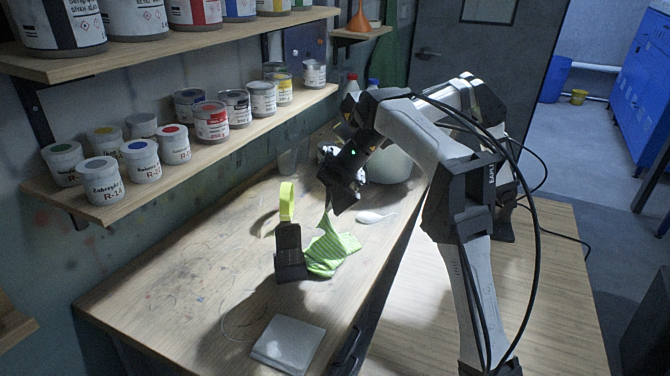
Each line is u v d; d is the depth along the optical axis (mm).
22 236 749
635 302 2135
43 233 784
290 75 1093
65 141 709
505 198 1049
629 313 2065
